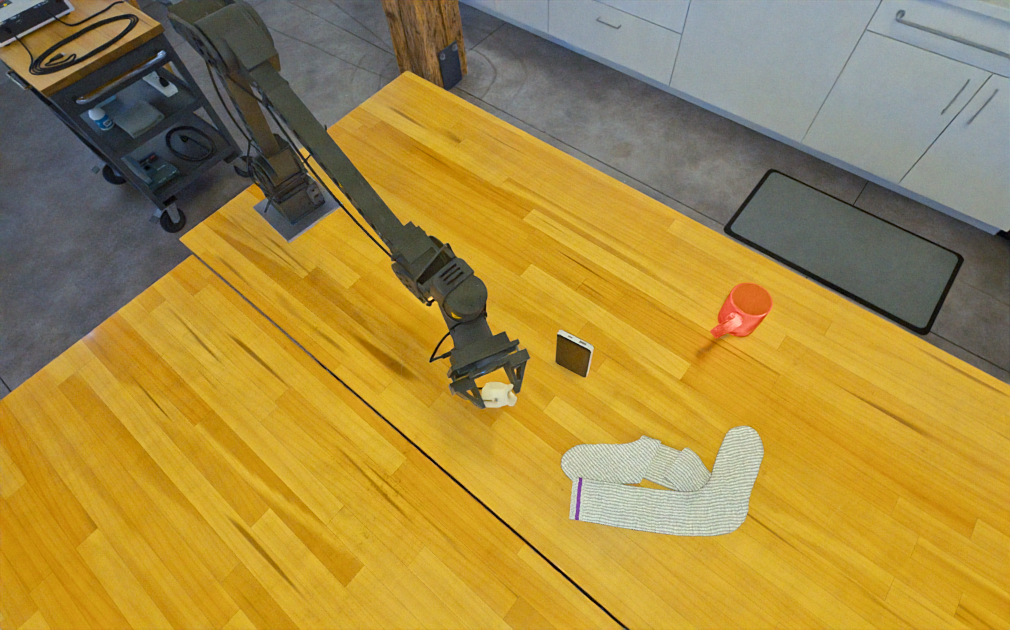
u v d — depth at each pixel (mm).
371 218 724
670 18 2408
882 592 780
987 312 2071
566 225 1153
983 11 1685
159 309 1090
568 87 2859
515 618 785
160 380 1008
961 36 1783
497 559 826
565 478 883
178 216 2419
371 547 843
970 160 2032
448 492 880
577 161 1249
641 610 782
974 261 2191
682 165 2535
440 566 824
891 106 2076
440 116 1350
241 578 828
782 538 823
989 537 810
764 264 1079
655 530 832
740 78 2397
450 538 844
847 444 890
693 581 798
